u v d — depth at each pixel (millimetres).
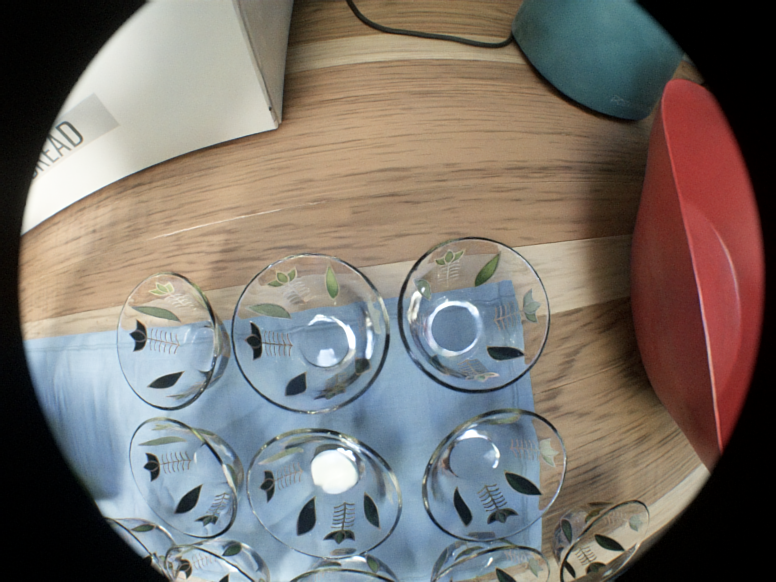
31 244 191
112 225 197
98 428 157
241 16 113
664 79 169
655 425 173
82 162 157
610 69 178
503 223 205
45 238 193
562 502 161
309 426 171
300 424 171
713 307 181
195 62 130
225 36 121
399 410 175
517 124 226
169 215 200
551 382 181
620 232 208
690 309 83
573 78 207
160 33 99
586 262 201
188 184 206
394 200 206
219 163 211
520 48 256
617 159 226
